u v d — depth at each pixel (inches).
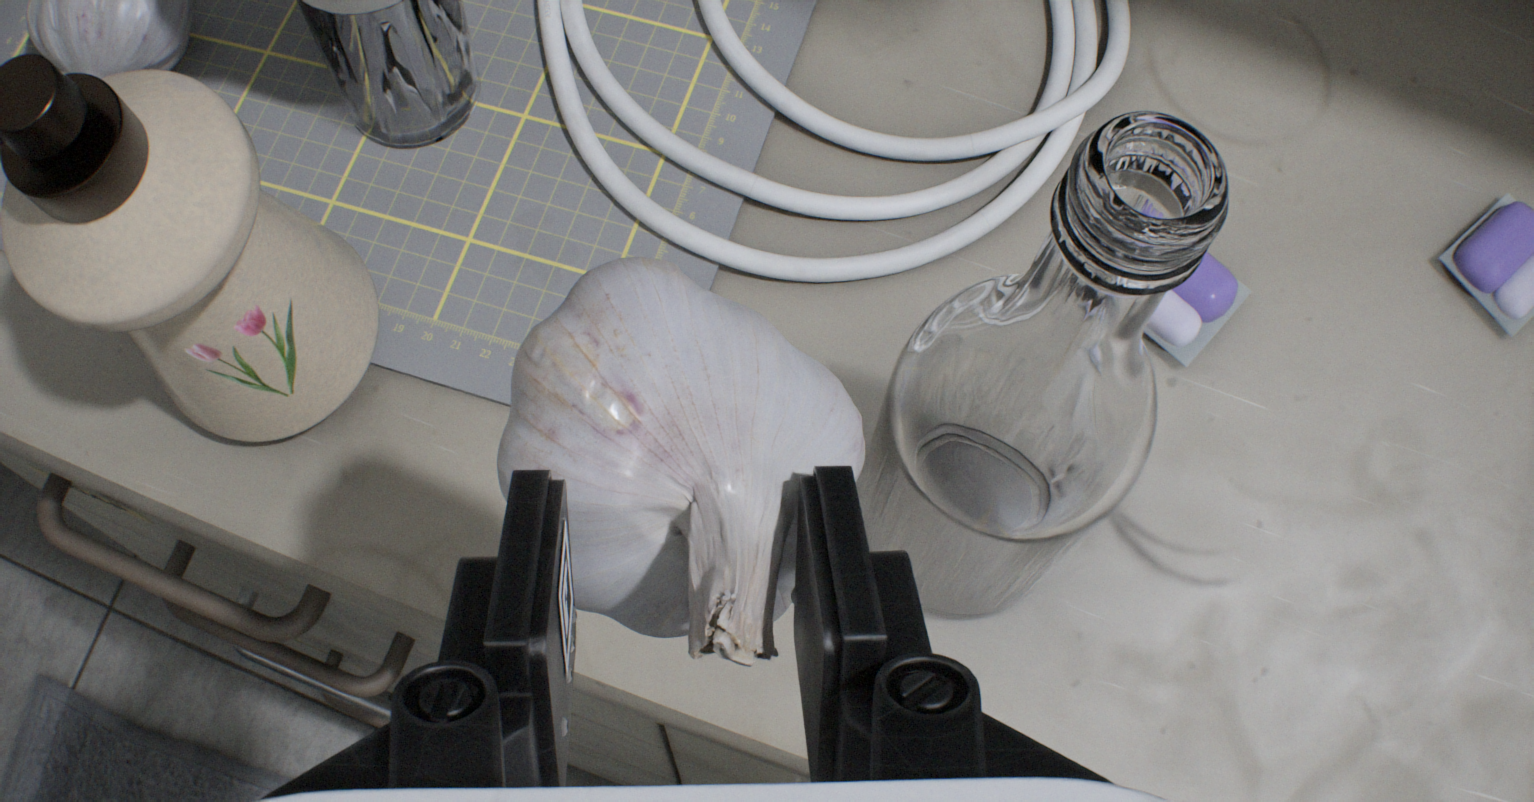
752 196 17.63
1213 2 19.30
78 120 10.67
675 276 8.06
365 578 16.19
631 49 18.53
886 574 7.19
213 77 18.26
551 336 7.85
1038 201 18.05
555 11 18.38
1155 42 19.00
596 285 7.96
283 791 5.73
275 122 18.03
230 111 12.49
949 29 18.93
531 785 6.33
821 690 6.49
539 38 18.56
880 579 7.15
